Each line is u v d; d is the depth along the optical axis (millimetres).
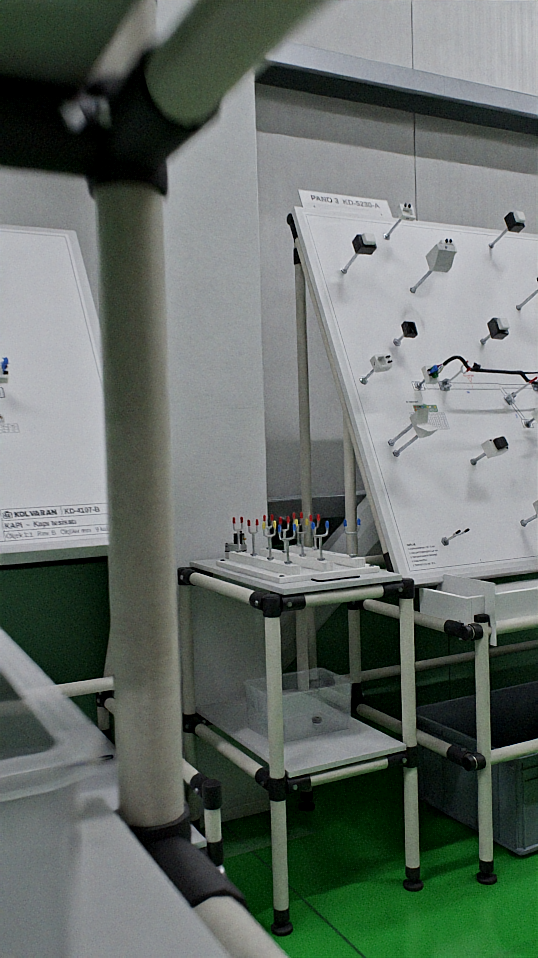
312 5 215
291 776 1555
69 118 314
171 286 1934
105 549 1469
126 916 263
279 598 1536
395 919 1592
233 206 2001
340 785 2219
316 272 2076
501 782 1846
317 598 1573
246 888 1719
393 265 2202
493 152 3037
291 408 2678
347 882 1730
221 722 1841
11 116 309
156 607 341
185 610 1917
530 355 2280
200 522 1979
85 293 1798
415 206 2885
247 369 2027
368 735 1731
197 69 256
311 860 1826
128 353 335
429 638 2800
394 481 1906
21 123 310
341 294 2080
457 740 1968
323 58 2520
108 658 1956
